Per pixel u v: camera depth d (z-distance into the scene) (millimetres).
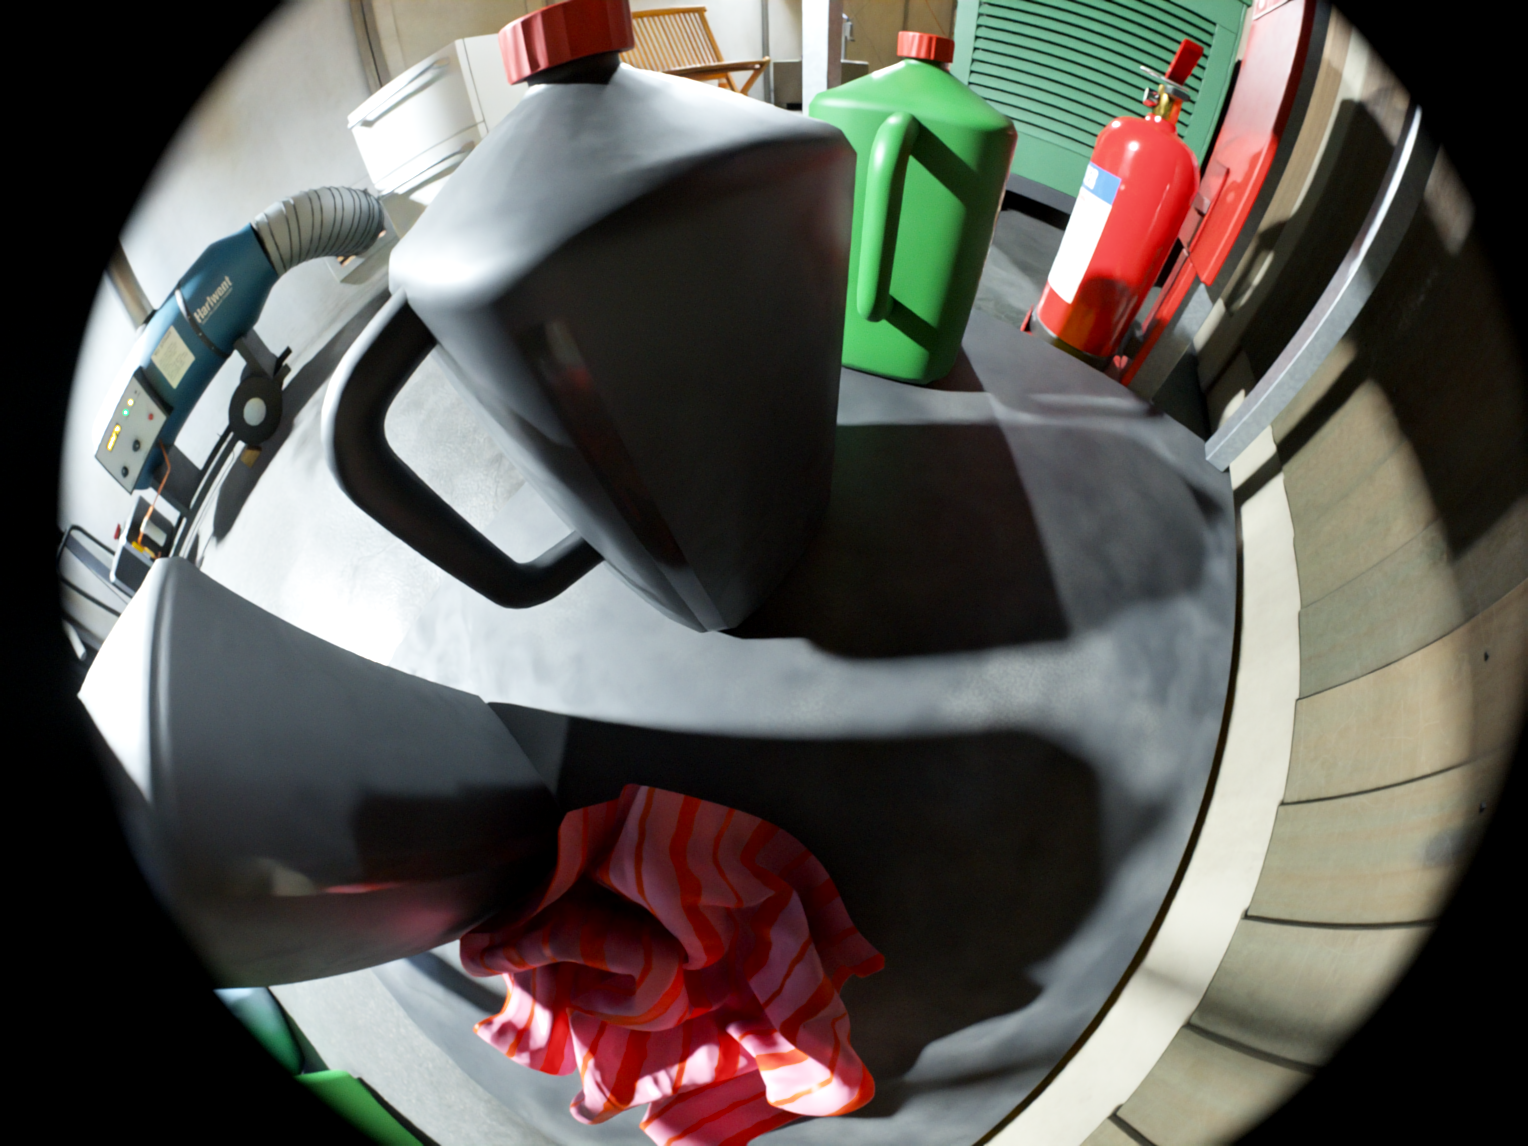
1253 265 436
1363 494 170
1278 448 346
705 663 258
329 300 951
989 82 653
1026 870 189
